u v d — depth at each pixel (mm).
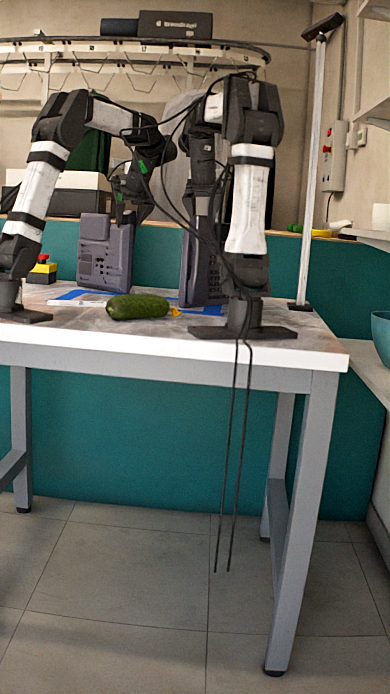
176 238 1656
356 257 1646
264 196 991
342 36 2600
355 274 1656
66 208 1876
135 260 1674
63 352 1001
